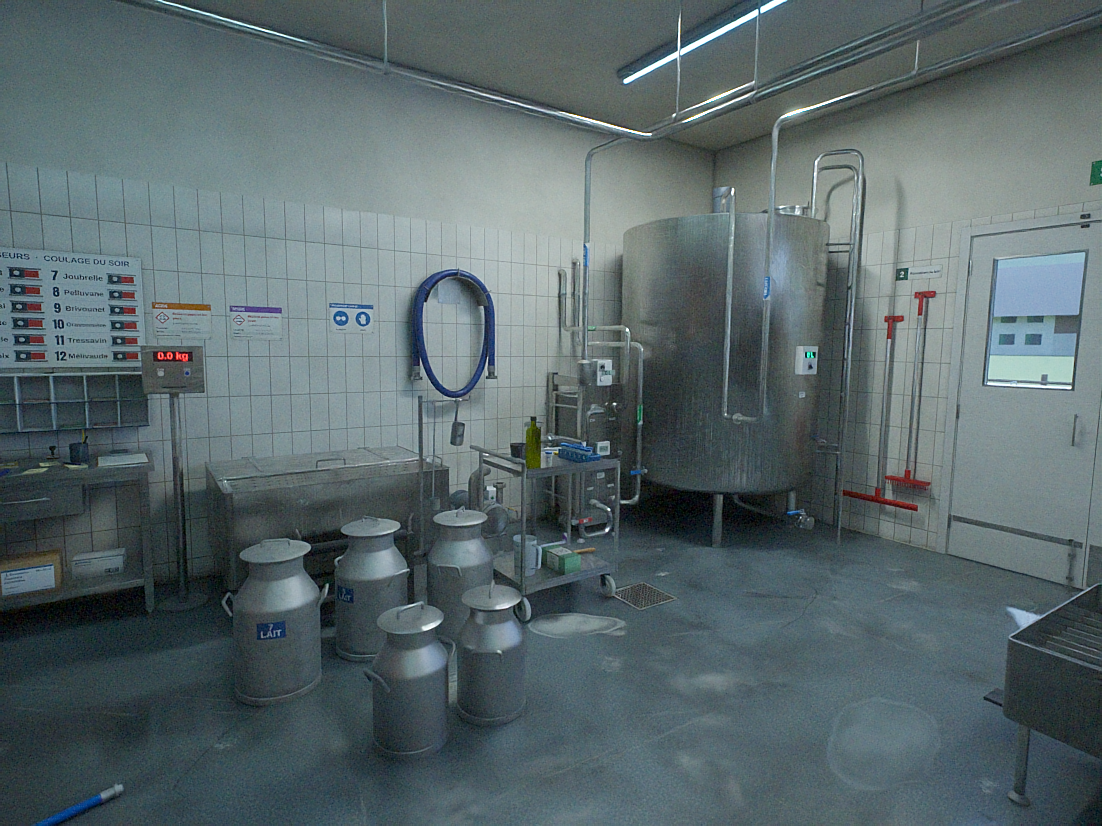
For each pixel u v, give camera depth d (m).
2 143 3.210
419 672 2.219
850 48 2.607
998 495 4.260
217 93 3.713
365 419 4.389
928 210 4.537
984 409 4.303
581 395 4.250
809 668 2.903
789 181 5.453
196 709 2.529
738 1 3.468
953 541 4.505
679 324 4.460
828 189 5.159
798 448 4.547
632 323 4.827
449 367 4.718
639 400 4.654
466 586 3.072
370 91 4.207
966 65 4.238
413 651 2.244
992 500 4.291
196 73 3.646
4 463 3.204
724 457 4.427
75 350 3.428
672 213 5.872
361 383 4.350
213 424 3.856
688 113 3.347
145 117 3.529
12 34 3.197
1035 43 3.939
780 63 4.214
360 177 4.220
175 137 3.615
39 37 3.255
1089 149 3.790
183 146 3.641
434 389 4.665
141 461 3.301
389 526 2.992
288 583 2.599
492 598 2.467
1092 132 3.776
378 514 3.459
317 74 4.012
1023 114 4.050
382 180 4.305
